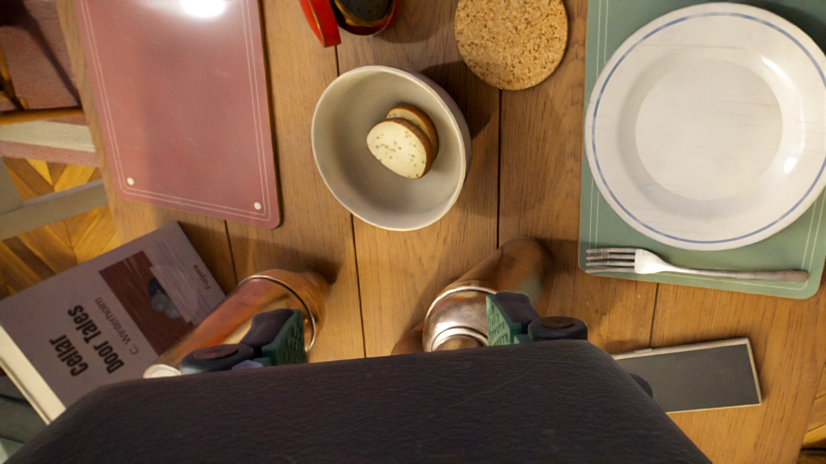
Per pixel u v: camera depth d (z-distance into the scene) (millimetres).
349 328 702
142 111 649
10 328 530
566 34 506
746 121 492
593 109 507
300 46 578
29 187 1794
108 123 667
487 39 524
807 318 557
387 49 557
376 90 553
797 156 484
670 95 499
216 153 646
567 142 549
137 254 650
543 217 584
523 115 549
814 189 487
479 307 451
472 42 529
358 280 674
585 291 604
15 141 1729
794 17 460
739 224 516
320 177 631
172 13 593
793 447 614
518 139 560
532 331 158
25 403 1688
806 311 554
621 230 563
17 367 546
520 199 583
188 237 710
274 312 175
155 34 607
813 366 574
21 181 1793
